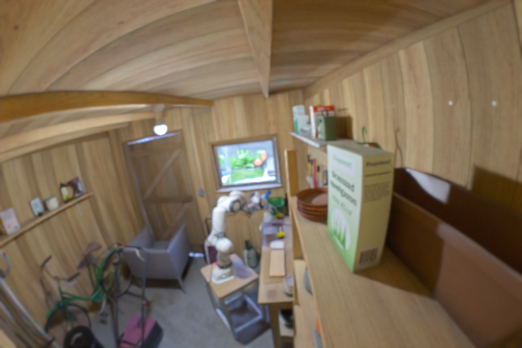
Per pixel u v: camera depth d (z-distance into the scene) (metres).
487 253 0.100
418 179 0.400
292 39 0.495
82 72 0.353
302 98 2.133
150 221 2.858
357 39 0.473
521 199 0.108
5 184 0.794
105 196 2.311
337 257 0.393
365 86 0.712
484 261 0.099
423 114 0.398
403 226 0.303
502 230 0.133
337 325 0.230
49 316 0.771
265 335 1.482
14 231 0.763
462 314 0.117
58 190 1.512
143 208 2.802
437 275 0.196
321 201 0.601
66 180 1.649
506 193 0.144
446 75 0.270
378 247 0.319
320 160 1.638
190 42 0.418
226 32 0.399
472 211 0.216
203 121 2.298
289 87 1.875
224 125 2.292
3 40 0.076
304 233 0.515
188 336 1.490
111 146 2.493
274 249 1.578
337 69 0.980
